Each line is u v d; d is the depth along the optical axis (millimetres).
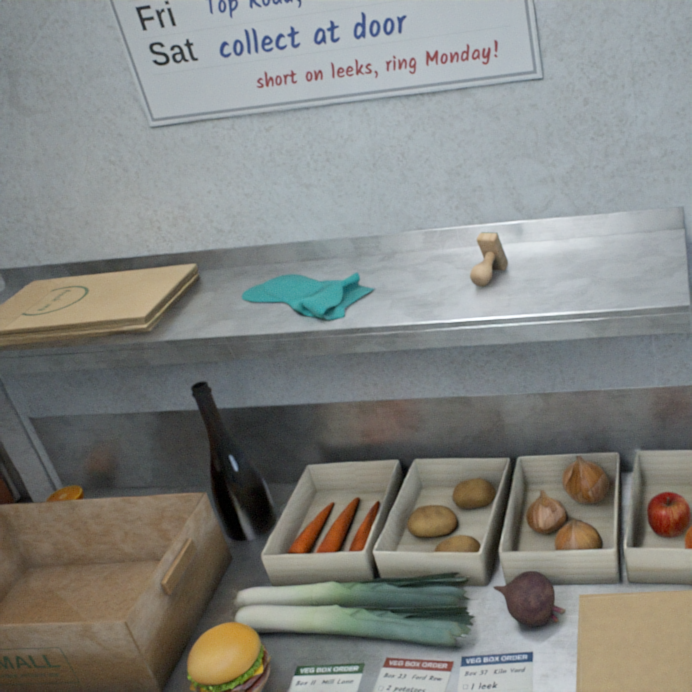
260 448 1673
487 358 1497
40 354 1302
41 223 1492
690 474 1508
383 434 1611
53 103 1375
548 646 1250
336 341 1212
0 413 1718
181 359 1268
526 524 1483
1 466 3362
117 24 1290
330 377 1567
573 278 1225
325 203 1394
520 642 1265
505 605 1333
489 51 1231
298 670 1280
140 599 1250
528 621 1255
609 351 1455
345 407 1592
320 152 1351
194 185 1412
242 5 1249
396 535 1478
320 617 1315
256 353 1242
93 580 1527
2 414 1719
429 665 1250
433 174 1342
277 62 1284
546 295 1190
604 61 1218
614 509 1384
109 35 1305
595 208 1331
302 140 1345
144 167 1409
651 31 1190
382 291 1288
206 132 1362
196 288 1414
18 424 1726
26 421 1731
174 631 1329
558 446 1565
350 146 1338
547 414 1533
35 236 1507
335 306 1251
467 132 1300
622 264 1241
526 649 1252
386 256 1410
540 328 1153
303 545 1481
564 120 1269
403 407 1572
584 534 1339
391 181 1358
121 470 1757
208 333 1251
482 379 1521
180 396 1641
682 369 1452
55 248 1514
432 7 1212
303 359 1556
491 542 1403
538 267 1278
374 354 1528
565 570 1334
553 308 1152
